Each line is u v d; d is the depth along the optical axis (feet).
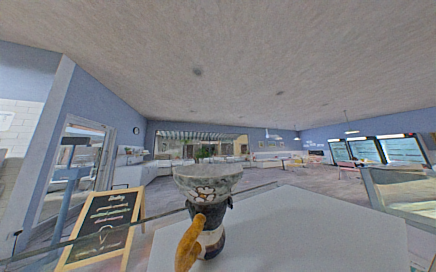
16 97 3.400
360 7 2.917
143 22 3.156
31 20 3.054
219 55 4.310
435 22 3.308
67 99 4.274
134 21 3.127
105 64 4.637
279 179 10.070
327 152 18.299
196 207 0.427
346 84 6.473
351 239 0.481
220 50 4.094
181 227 0.577
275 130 20.685
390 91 7.402
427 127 10.733
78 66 4.658
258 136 18.733
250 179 10.268
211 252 0.399
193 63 4.679
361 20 3.217
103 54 4.161
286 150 20.562
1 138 3.115
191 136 19.059
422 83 6.530
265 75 5.536
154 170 10.678
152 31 3.398
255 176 11.360
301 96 7.858
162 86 6.298
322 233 0.518
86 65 4.670
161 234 0.532
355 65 4.983
